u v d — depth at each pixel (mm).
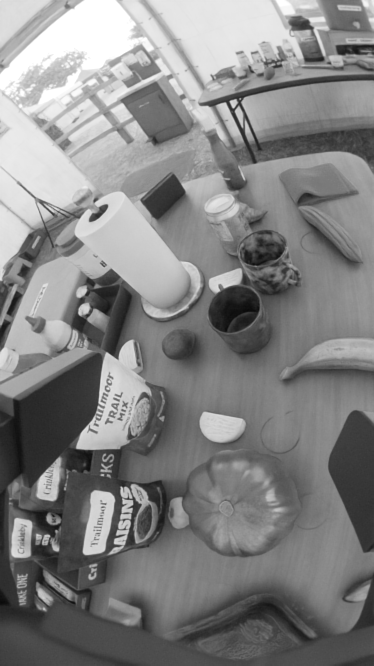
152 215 715
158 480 406
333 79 796
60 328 508
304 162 571
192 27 1024
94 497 290
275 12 778
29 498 328
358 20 478
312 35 774
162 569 341
